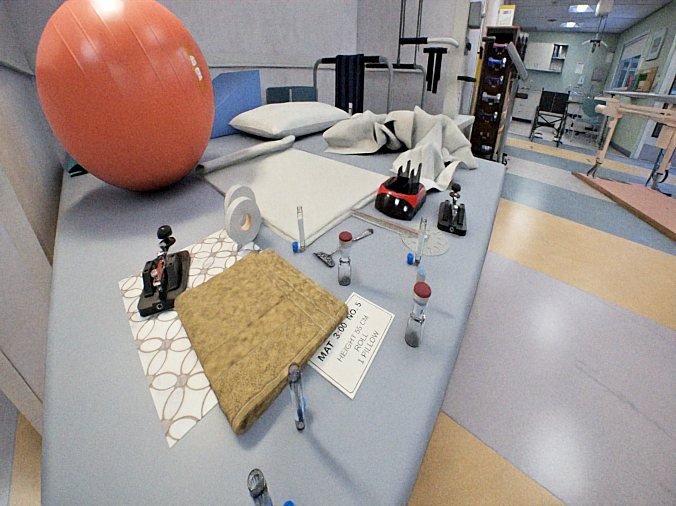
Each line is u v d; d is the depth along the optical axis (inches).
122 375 10.02
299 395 7.87
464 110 131.58
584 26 237.01
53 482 6.78
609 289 46.25
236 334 11.47
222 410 9.29
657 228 69.15
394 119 41.04
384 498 7.26
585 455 23.92
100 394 9.24
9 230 18.02
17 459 21.84
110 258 16.96
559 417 27.44
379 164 36.81
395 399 9.89
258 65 82.61
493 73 100.58
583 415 27.33
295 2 88.47
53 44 16.32
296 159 37.59
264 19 80.43
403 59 110.37
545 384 31.01
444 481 23.33
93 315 12.58
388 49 113.66
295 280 15.27
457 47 69.47
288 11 87.15
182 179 31.07
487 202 26.63
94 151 19.30
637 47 189.91
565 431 26.11
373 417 9.32
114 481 7.06
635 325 38.29
